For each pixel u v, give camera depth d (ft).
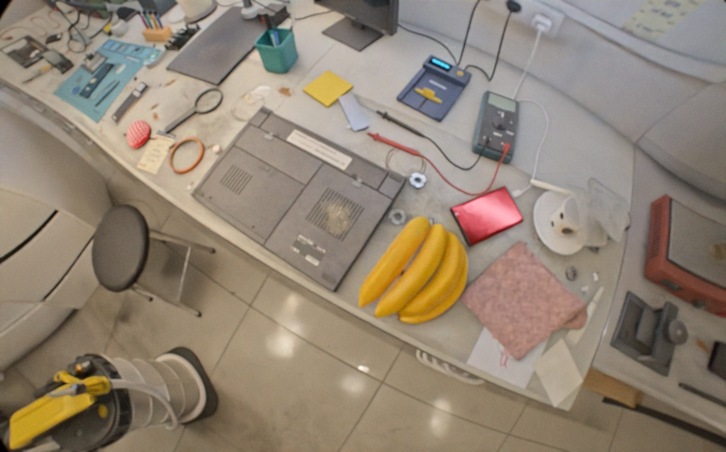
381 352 4.133
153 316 4.302
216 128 2.235
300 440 3.756
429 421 3.810
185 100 2.351
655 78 1.557
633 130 2.041
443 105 2.197
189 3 1.802
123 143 2.263
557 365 1.656
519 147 2.121
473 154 2.107
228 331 4.246
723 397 1.495
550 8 1.586
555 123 2.190
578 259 1.863
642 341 1.512
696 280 1.534
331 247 1.857
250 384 4.012
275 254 1.856
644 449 3.355
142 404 2.447
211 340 4.204
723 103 1.467
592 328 1.715
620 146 2.136
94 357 2.222
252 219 1.922
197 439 3.691
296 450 3.703
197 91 2.373
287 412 3.890
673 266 1.574
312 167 2.016
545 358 1.681
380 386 3.996
